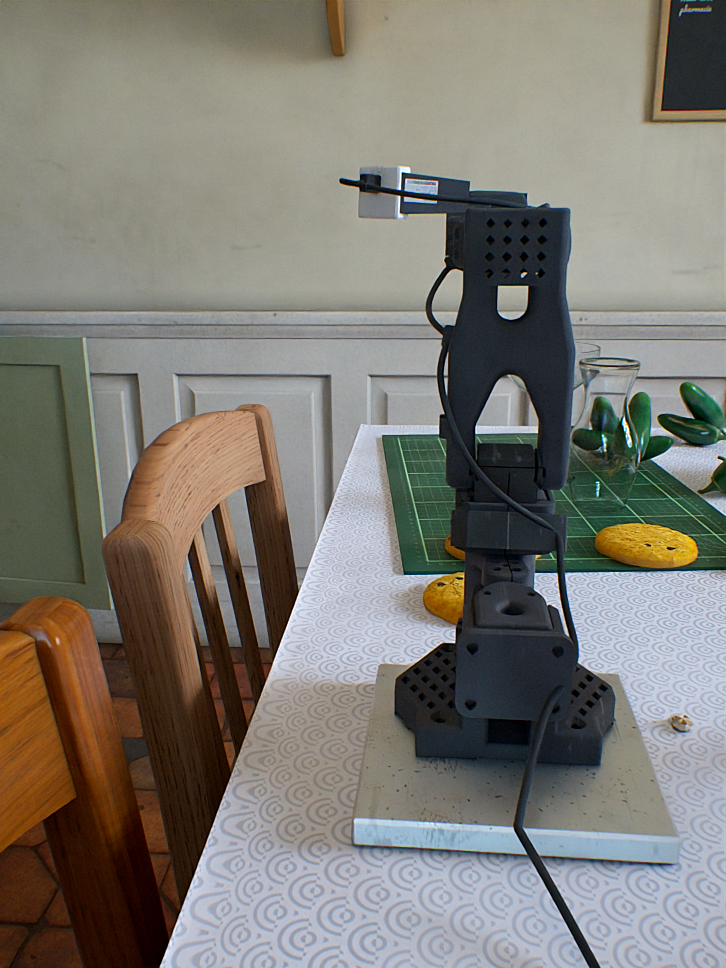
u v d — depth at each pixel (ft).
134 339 6.410
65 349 6.191
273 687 1.593
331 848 1.181
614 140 5.828
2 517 6.738
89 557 6.668
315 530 6.766
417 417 6.435
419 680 1.419
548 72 5.735
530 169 5.922
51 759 1.177
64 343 6.178
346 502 2.679
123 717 6.088
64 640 1.175
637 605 1.936
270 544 2.740
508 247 1.322
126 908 1.282
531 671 1.213
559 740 1.273
